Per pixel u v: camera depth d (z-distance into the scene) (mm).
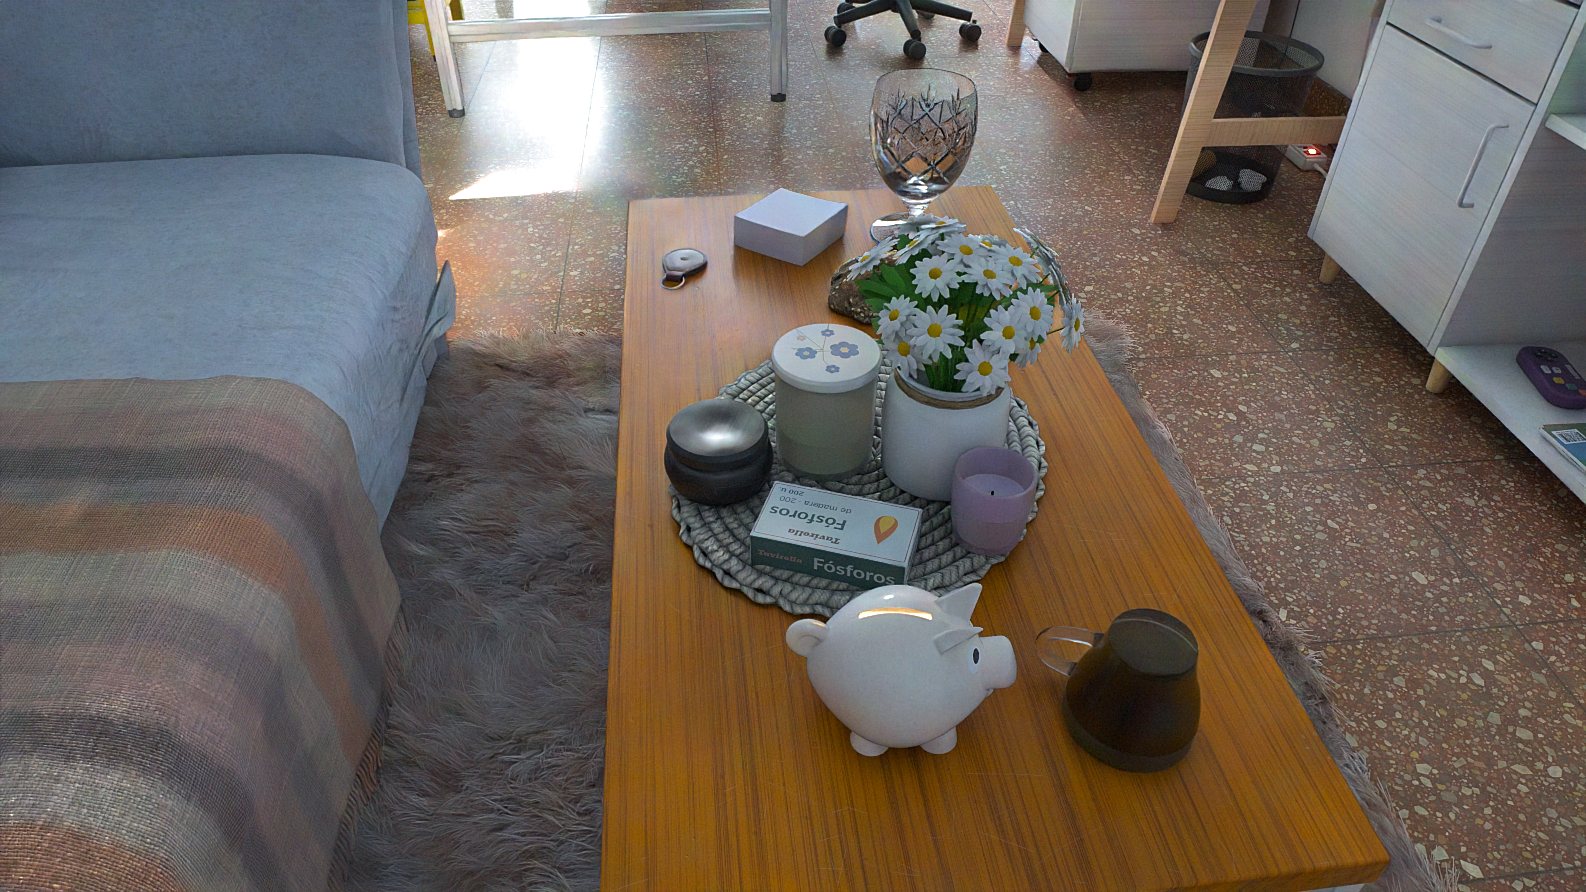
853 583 717
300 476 830
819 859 568
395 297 1142
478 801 1014
